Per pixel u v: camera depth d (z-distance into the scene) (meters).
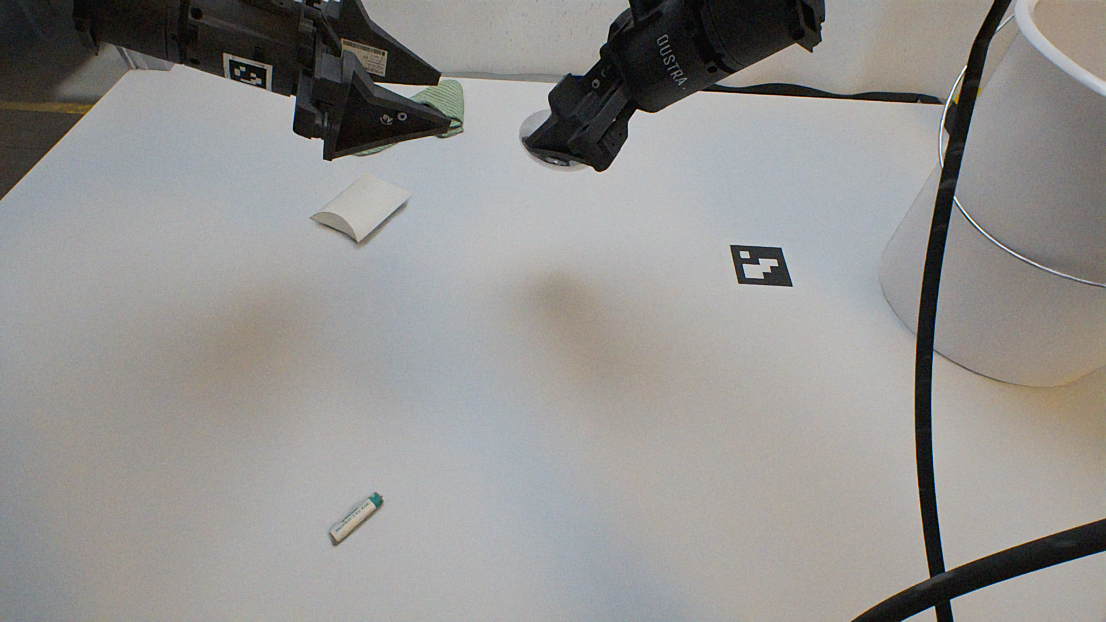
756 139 0.739
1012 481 0.454
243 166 0.669
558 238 0.611
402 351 0.513
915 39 0.762
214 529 0.410
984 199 0.436
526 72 0.822
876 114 0.786
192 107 0.742
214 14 0.302
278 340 0.516
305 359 0.504
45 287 0.545
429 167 0.680
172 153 0.680
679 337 0.533
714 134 0.743
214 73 0.328
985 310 0.470
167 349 0.506
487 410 0.478
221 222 0.609
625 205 0.648
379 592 0.388
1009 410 0.495
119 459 0.441
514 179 0.671
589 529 0.419
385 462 0.446
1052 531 0.430
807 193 0.673
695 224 0.632
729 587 0.397
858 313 0.559
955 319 0.497
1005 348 0.481
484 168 0.682
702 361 0.517
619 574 0.400
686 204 0.653
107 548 0.400
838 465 0.457
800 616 0.387
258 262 0.575
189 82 0.779
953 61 0.780
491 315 0.542
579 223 0.627
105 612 0.375
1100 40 0.478
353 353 0.509
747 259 0.600
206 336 0.516
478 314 0.542
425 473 0.442
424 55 0.804
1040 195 0.396
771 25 0.284
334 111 0.312
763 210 0.651
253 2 0.309
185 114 0.731
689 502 0.434
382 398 0.482
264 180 0.655
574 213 0.637
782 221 0.640
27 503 0.417
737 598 0.393
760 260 0.600
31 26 2.171
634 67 0.337
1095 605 0.398
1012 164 0.408
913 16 0.736
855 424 0.481
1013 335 0.468
